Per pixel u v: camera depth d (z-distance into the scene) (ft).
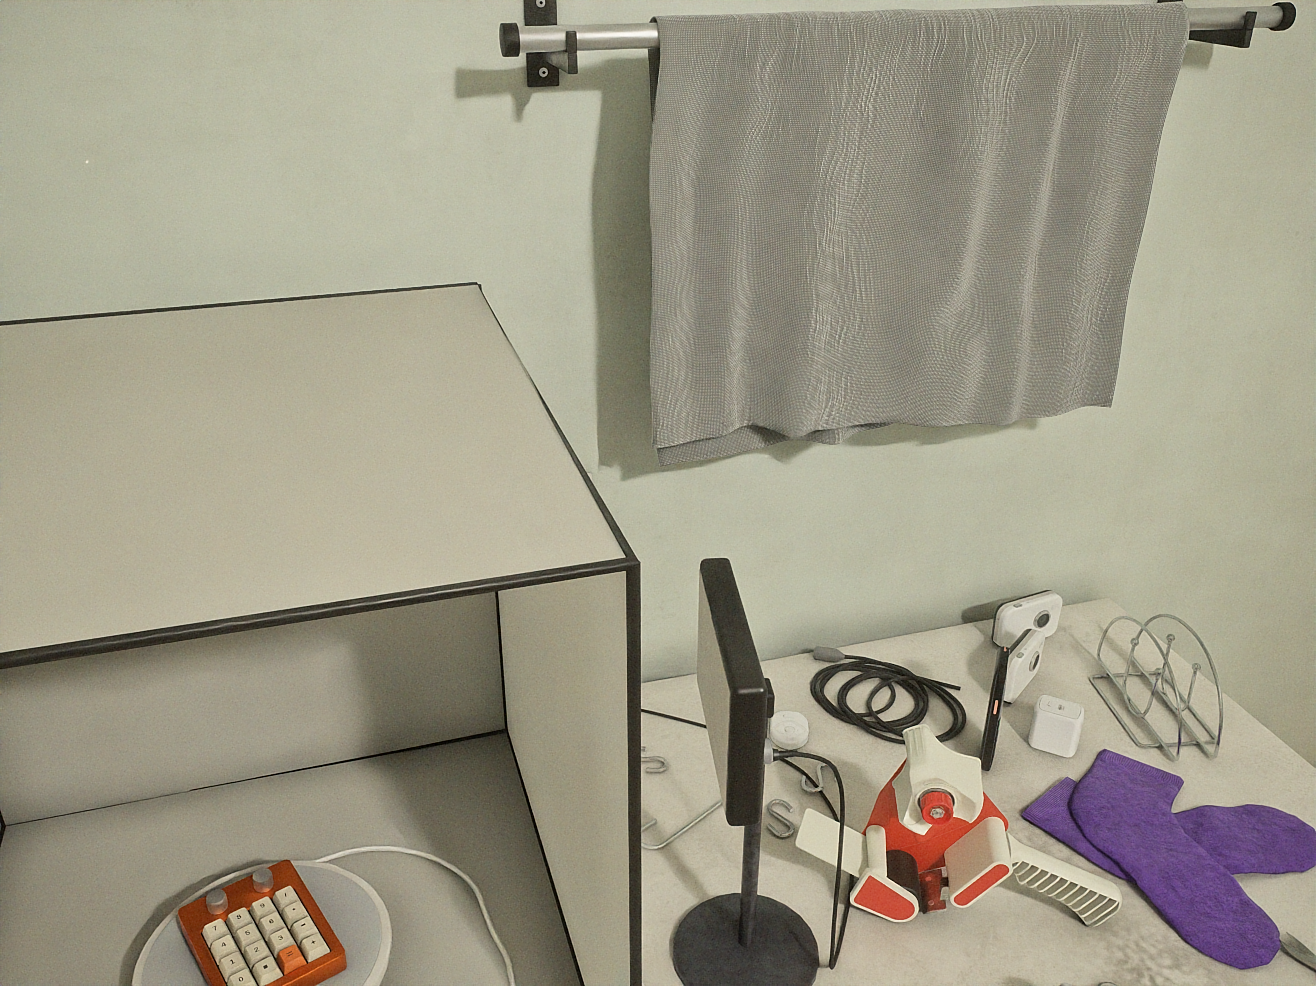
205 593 1.841
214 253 3.252
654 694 4.253
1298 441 4.865
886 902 3.271
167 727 3.642
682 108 3.074
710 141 3.168
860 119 3.216
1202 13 3.431
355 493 2.148
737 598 2.753
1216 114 4.024
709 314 3.396
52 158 3.028
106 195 3.105
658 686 4.296
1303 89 4.085
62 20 2.898
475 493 2.150
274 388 2.601
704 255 3.322
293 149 3.192
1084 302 3.718
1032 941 3.255
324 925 3.023
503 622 3.738
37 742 3.532
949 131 3.289
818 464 4.189
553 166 3.424
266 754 3.795
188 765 3.727
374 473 2.222
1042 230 3.591
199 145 3.117
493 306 3.562
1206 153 4.084
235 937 2.978
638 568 1.930
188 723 3.658
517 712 3.701
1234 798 3.773
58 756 3.575
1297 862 3.489
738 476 4.110
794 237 3.295
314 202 3.270
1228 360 4.548
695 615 4.331
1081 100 3.411
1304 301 4.528
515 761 3.895
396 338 2.895
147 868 3.475
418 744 3.959
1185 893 3.352
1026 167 3.437
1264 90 4.039
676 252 3.263
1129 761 3.893
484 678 3.917
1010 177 3.447
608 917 2.600
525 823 3.648
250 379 2.649
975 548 4.596
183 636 1.740
